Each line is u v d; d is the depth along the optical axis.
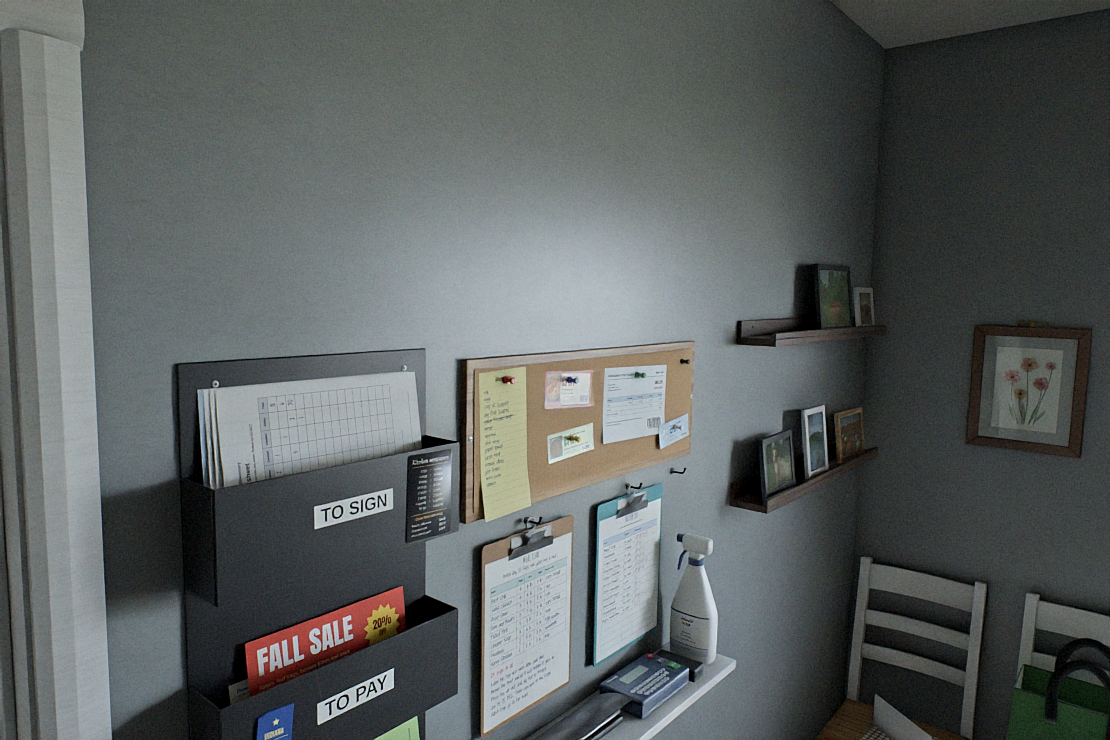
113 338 0.736
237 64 0.809
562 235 1.256
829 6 2.066
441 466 0.985
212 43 0.786
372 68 0.941
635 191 1.412
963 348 2.372
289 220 0.871
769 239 1.889
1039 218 2.219
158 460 0.779
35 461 0.681
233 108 0.809
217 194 0.803
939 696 2.490
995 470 2.338
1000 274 2.293
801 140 1.993
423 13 0.995
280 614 0.899
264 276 0.852
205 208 0.795
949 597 2.394
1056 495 2.239
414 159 1.004
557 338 1.269
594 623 1.404
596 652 1.416
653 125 1.441
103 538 0.744
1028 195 2.233
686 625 1.560
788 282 2.003
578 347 1.316
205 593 0.776
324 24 0.885
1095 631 2.160
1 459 0.708
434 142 1.028
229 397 0.825
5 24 0.638
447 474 0.995
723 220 1.692
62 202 0.680
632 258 1.423
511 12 1.121
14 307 0.666
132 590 0.769
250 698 0.800
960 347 2.378
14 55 0.644
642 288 1.458
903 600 2.543
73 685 0.718
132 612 0.771
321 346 0.917
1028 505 2.288
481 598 1.159
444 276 1.062
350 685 0.901
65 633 0.709
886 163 2.482
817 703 2.471
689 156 1.554
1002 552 2.342
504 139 1.132
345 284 0.936
